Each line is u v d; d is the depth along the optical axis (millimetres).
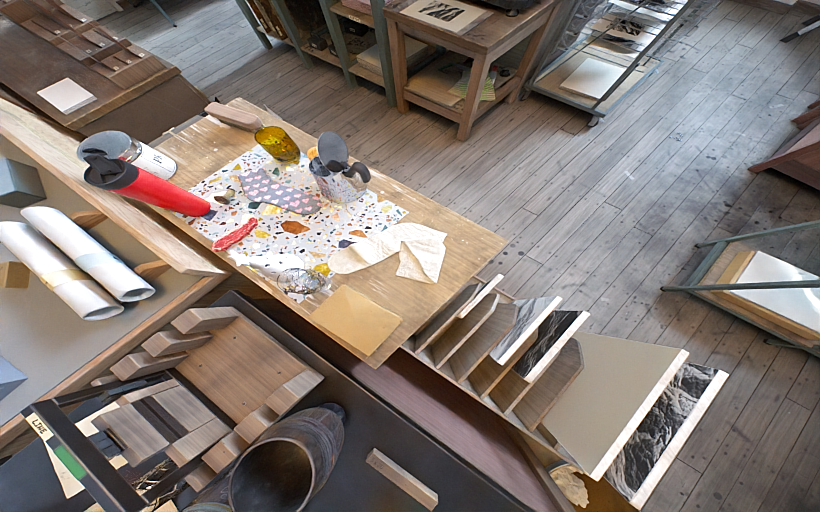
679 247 1408
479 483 386
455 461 396
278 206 549
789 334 1104
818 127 1443
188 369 438
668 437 437
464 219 530
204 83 1941
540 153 1640
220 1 2274
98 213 539
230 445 337
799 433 1117
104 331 477
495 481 421
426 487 383
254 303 500
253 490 287
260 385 426
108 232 545
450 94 1490
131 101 908
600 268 1383
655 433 459
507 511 374
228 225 541
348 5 1331
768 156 1581
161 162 555
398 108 1754
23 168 577
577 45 1762
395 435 409
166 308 489
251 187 562
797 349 1225
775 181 1522
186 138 624
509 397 657
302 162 589
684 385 488
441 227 526
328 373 442
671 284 1344
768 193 1498
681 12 1035
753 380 1188
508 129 1710
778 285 892
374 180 568
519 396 632
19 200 553
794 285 855
